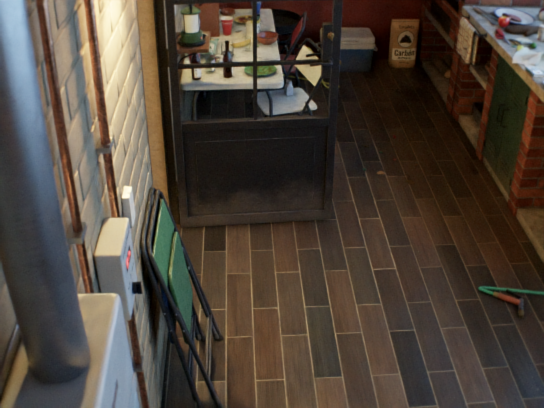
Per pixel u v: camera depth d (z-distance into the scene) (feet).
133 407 4.141
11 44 2.408
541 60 13.220
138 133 8.307
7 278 2.966
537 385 9.995
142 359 7.293
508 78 13.879
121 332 3.853
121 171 7.101
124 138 7.249
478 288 11.896
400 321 11.252
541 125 12.760
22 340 3.233
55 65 4.085
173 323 9.236
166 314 8.647
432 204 14.241
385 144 16.449
